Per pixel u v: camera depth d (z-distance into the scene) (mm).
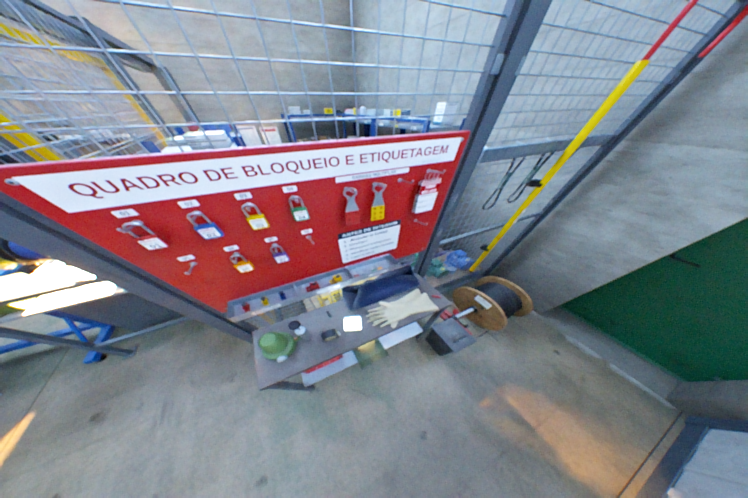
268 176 414
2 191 282
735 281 1072
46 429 1229
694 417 1219
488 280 1809
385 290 1078
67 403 1335
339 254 725
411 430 1209
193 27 1905
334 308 1015
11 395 1375
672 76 785
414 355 1567
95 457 1129
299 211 477
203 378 1449
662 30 819
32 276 1260
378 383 1413
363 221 643
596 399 1325
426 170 586
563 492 1012
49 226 349
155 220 390
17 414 1290
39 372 1493
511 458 1110
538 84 1203
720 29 684
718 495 859
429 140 511
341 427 1223
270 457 1122
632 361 1516
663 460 1089
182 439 1186
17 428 1234
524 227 1478
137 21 1766
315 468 1087
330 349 846
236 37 2053
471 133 581
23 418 1273
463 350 1595
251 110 2533
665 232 1030
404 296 1049
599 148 1028
